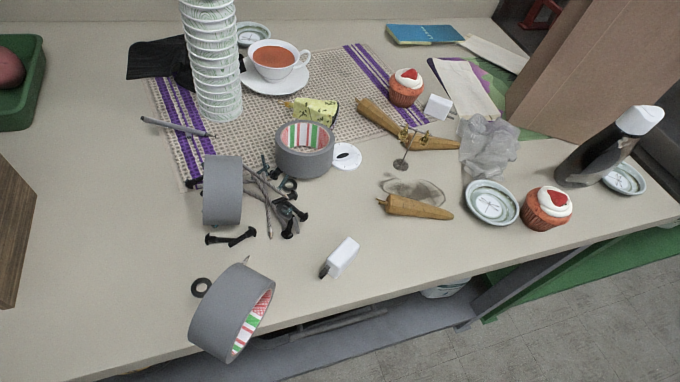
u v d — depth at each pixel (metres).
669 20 0.580
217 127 0.651
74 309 0.436
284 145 0.570
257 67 0.703
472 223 0.611
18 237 0.456
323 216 0.573
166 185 0.562
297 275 0.506
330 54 0.851
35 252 0.470
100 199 0.530
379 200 0.585
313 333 0.558
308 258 0.524
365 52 0.880
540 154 0.751
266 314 0.467
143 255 0.489
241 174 0.476
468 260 0.565
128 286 0.462
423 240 0.575
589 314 1.547
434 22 1.038
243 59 0.754
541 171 0.719
